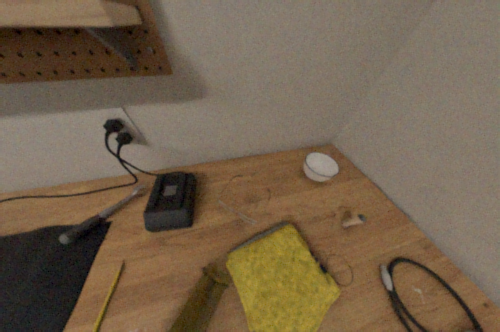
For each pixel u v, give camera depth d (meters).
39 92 0.241
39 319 0.218
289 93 0.366
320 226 0.343
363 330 0.223
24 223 0.321
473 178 0.263
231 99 0.342
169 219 0.302
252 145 0.494
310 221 0.351
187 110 0.337
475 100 0.248
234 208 0.370
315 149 0.551
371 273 0.277
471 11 0.236
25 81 0.211
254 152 0.528
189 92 0.306
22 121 0.268
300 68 0.320
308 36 0.273
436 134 0.302
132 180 0.421
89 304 0.234
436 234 0.326
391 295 0.247
